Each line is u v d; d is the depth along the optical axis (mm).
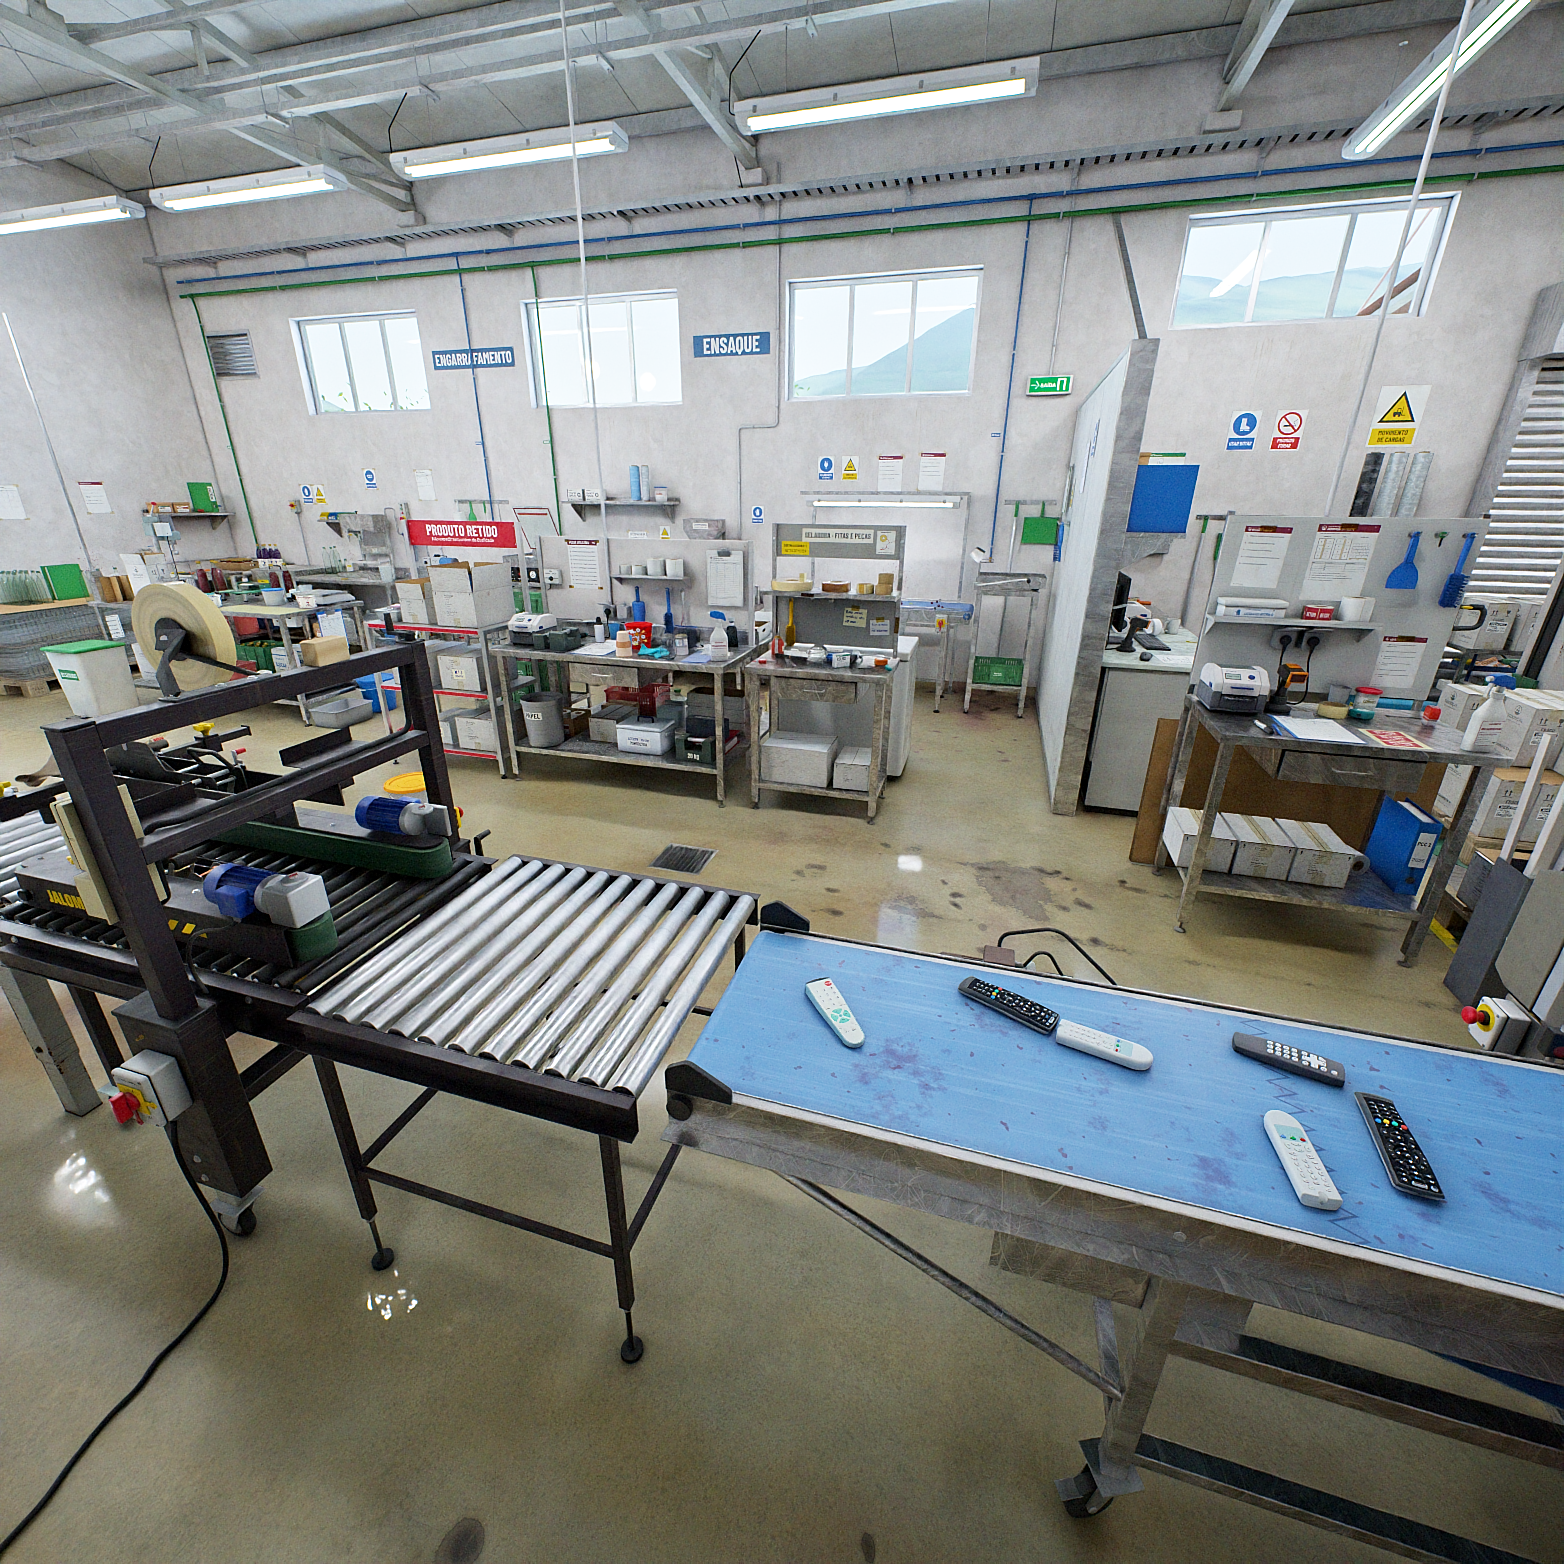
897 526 3794
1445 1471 1351
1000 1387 1474
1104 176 5099
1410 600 2834
